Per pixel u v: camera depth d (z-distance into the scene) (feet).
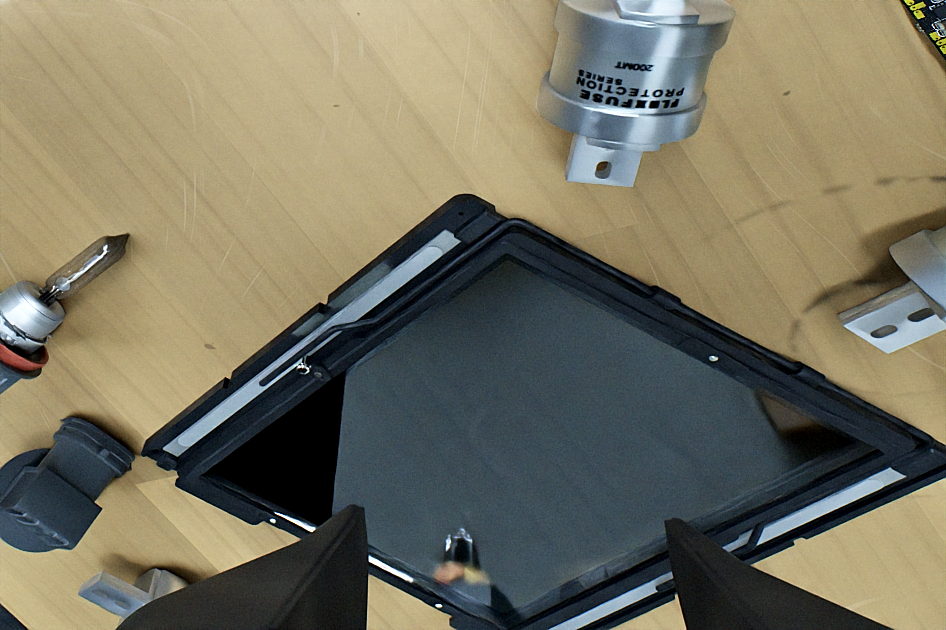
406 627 1.091
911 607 0.936
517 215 0.818
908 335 0.741
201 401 0.972
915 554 0.906
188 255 0.904
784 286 0.801
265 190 0.854
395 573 1.025
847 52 0.704
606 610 0.998
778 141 0.744
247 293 0.912
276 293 0.905
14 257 0.946
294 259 0.883
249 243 0.884
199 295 0.924
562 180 0.794
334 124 0.810
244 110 0.820
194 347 0.956
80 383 1.010
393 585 1.031
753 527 0.914
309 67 0.790
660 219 0.794
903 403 0.832
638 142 0.665
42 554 1.155
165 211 0.885
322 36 0.775
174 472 1.046
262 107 0.815
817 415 0.826
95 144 0.865
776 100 0.730
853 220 0.763
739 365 0.816
